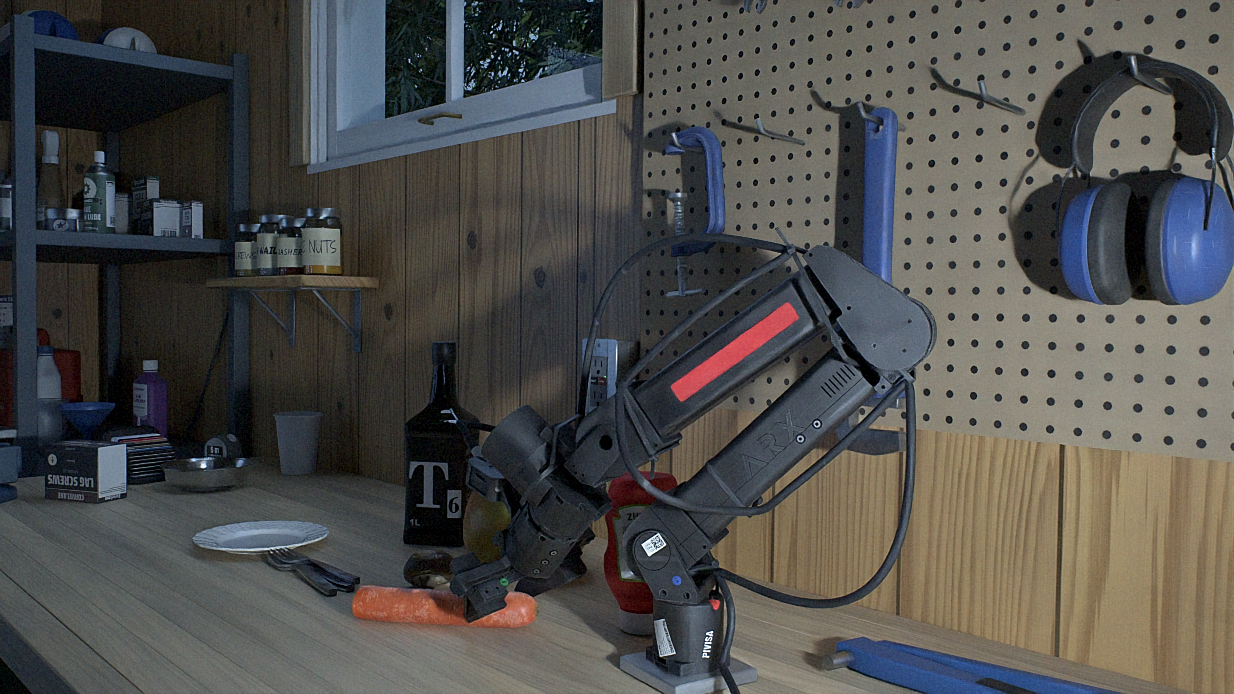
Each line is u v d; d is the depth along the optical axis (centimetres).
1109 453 91.1
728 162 120.3
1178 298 78.5
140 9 281.2
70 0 301.8
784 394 82.7
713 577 88.9
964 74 98.0
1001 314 95.6
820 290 81.3
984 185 96.7
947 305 99.7
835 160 109.1
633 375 85.2
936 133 100.3
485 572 92.7
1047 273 92.3
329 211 183.6
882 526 108.6
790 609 108.8
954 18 98.7
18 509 156.9
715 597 87.7
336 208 198.4
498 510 116.5
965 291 98.2
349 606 108.1
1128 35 86.8
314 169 205.1
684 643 85.5
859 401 80.7
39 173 297.8
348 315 195.5
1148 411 86.1
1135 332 86.8
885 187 98.9
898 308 77.8
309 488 177.9
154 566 123.7
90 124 282.8
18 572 120.2
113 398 297.0
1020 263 94.2
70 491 163.5
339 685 85.5
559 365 148.4
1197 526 85.9
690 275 125.1
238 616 104.2
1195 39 83.0
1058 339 91.7
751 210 117.8
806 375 82.0
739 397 119.6
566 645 96.3
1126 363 87.4
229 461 184.3
